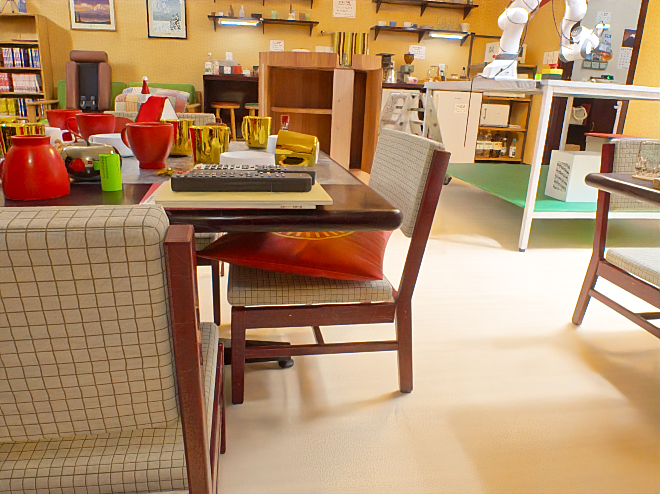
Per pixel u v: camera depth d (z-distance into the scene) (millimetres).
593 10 6133
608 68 6404
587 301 1650
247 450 1049
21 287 384
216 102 4880
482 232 2820
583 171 2598
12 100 4733
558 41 4852
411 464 1028
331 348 1196
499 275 2150
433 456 1054
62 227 375
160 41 4981
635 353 1519
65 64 4912
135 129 999
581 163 2581
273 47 5157
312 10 5106
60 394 441
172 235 403
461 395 1275
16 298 388
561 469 1025
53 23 4779
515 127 5447
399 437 1109
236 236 1208
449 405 1232
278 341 1512
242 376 1175
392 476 994
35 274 382
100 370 438
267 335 1546
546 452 1075
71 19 4780
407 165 1225
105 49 4926
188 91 5007
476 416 1192
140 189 849
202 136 1017
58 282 389
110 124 1300
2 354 409
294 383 1299
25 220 376
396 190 1280
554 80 2218
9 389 427
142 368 449
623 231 2980
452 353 1483
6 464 572
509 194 2780
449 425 1156
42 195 745
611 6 6150
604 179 1214
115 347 431
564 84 2231
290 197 751
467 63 5519
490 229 2891
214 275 1537
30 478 563
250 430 1112
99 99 4744
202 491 539
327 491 949
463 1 5300
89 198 770
